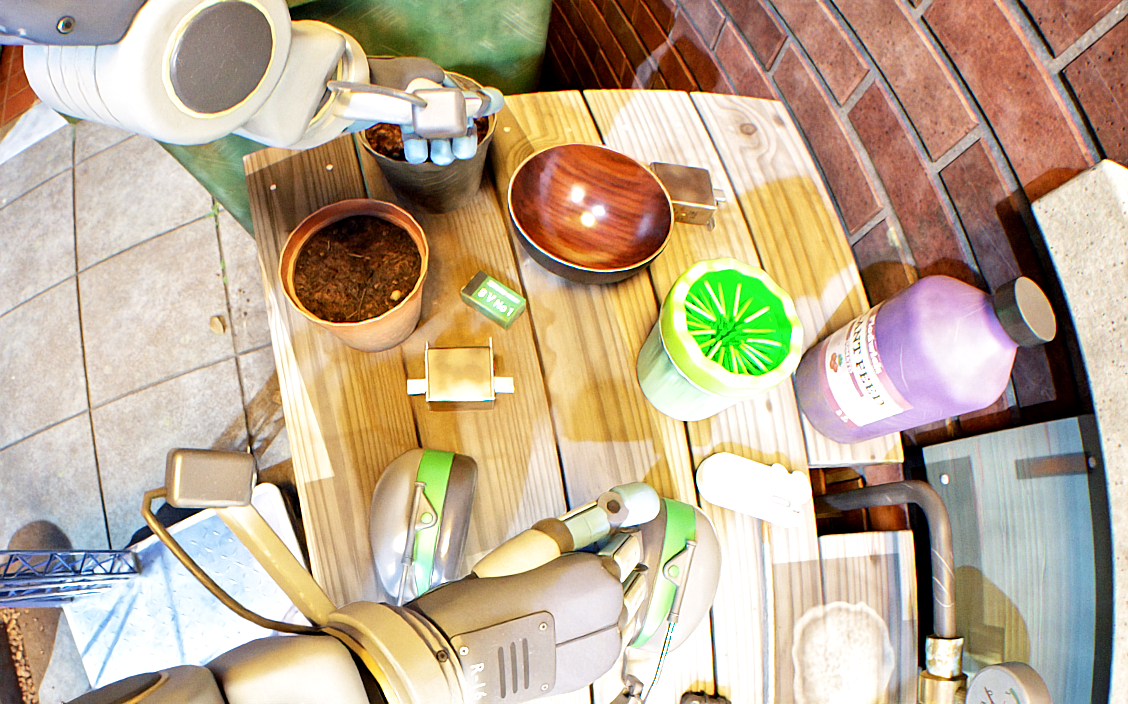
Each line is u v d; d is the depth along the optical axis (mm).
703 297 281
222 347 1238
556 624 192
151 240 1197
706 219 321
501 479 422
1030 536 219
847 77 181
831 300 322
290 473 1281
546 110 327
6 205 1225
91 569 1215
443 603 189
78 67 95
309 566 1182
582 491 412
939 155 155
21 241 1245
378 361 417
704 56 335
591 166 298
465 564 444
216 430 1288
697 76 375
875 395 263
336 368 424
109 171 1151
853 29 134
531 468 416
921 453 335
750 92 311
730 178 312
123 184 1157
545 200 330
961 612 310
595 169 300
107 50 88
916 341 200
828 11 140
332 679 155
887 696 391
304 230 326
